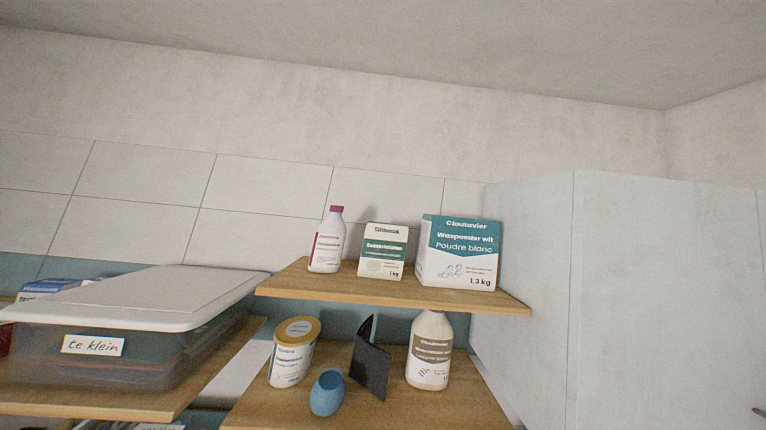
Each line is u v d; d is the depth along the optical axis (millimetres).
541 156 690
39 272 554
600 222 331
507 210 522
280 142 645
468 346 587
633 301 315
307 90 676
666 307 317
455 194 651
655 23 438
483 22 475
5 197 575
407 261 612
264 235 600
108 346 322
